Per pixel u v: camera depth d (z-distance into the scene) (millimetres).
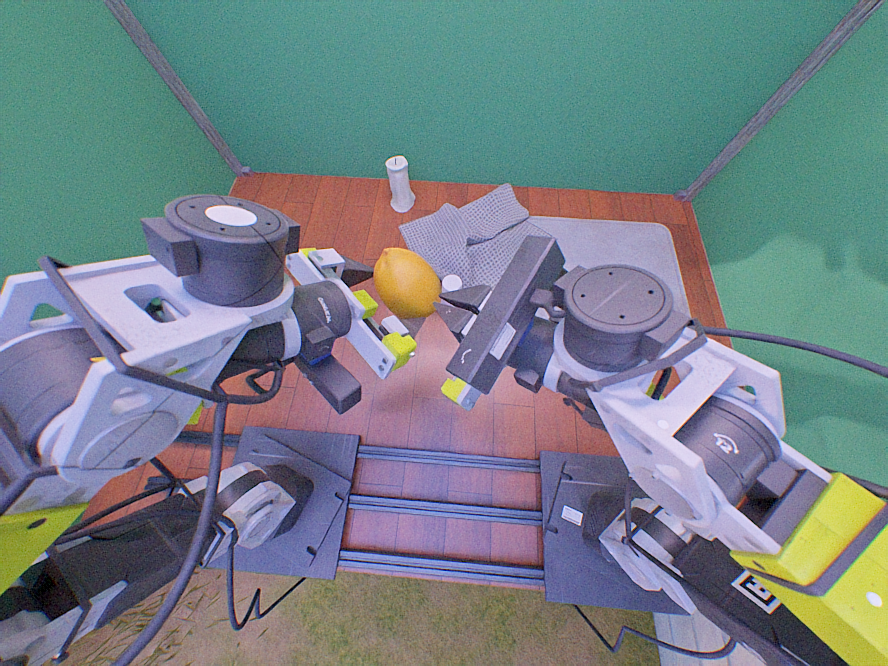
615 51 498
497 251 634
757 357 549
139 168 545
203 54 548
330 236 707
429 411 558
